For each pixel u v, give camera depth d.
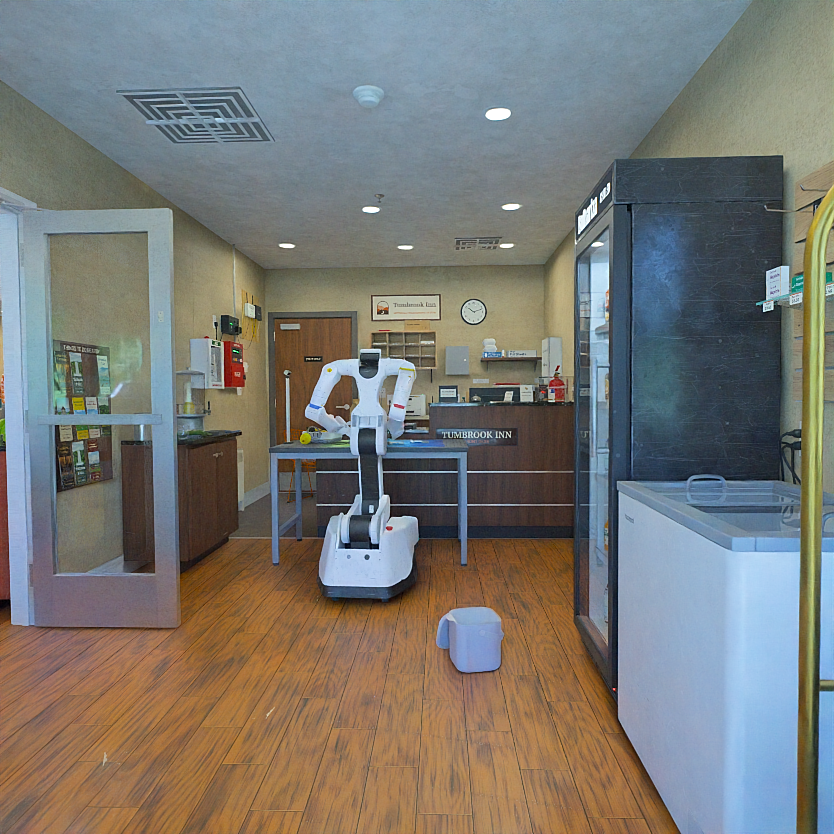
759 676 1.221
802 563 1.040
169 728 2.052
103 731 2.037
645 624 1.734
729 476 2.036
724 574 1.247
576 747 1.924
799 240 1.937
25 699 2.257
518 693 2.274
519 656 2.595
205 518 4.006
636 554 1.810
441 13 2.315
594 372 2.078
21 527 2.971
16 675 2.453
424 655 2.612
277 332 6.959
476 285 6.843
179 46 2.520
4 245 2.940
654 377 2.036
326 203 4.595
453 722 2.077
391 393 6.924
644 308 2.030
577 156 3.721
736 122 2.384
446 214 4.898
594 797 1.685
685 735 1.453
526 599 3.314
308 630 2.900
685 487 1.940
